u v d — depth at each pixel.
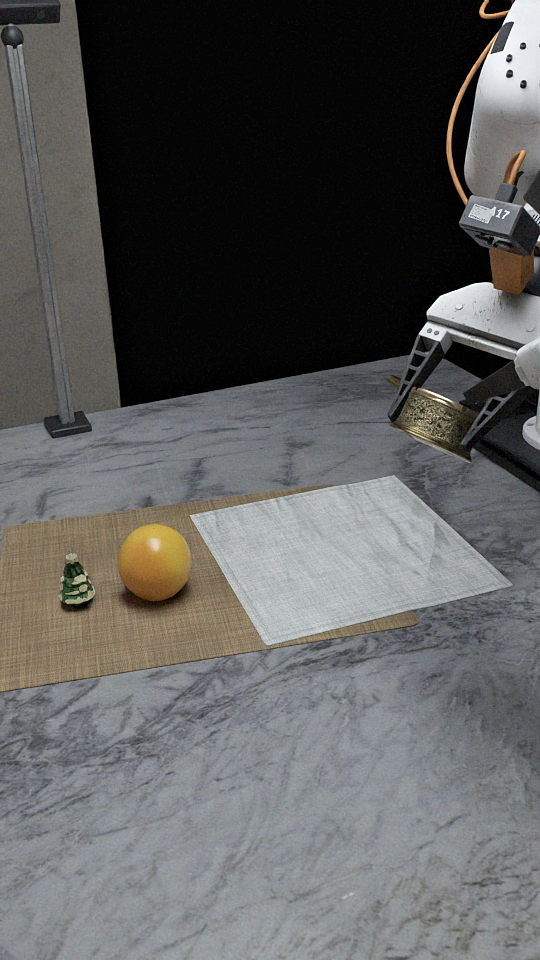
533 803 0.720
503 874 0.663
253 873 0.670
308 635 0.916
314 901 0.647
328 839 0.695
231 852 0.687
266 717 0.816
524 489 1.177
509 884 0.655
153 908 0.646
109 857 0.687
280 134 2.133
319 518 1.122
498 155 0.727
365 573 1.011
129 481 1.231
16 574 1.033
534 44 0.686
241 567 1.029
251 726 0.806
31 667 0.886
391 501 1.157
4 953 0.619
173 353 2.240
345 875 0.666
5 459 1.303
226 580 1.009
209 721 0.814
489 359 2.686
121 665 0.884
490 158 0.736
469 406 1.319
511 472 1.213
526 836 0.692
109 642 0.917
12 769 0.769
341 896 0.650
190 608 0.965
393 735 0.791
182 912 0.643
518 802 0.721
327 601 0.966
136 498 1.188
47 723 0.818
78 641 0.920
